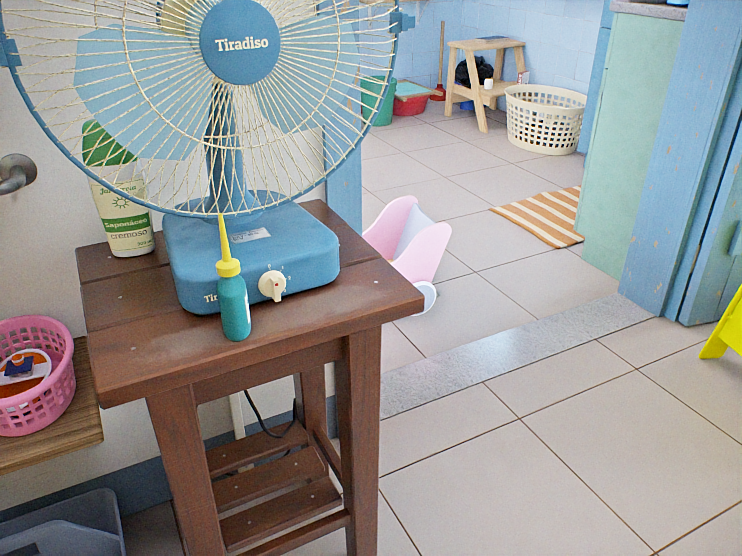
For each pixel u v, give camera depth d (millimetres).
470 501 1219
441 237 1719
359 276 799
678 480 1263
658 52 1637
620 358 1619
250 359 674
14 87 773
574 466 1297
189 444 744
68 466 1076
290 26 652
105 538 998
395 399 1483
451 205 2512
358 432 885
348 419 872
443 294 1905
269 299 734
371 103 3428
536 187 2680
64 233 886
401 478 1271
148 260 840
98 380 618
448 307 1840
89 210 888
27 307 911
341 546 1132
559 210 2447
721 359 1614
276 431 1121
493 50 3745
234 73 599
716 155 1524
